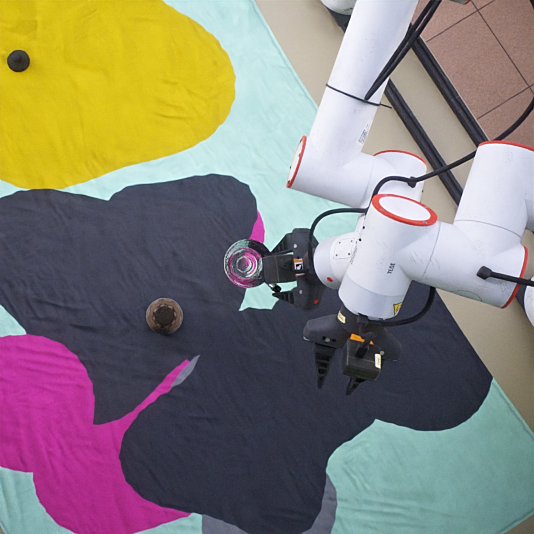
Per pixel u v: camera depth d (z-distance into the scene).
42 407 1.443
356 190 1.021
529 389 1.447
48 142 1.481
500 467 1.435
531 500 1.430
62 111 1.486
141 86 1.490
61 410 1.442
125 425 1.440
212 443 1.438
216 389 1.445
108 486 1.432
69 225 1.469
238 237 1.467
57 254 1.464
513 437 1.439
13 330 1.453
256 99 1.488
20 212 1.471
